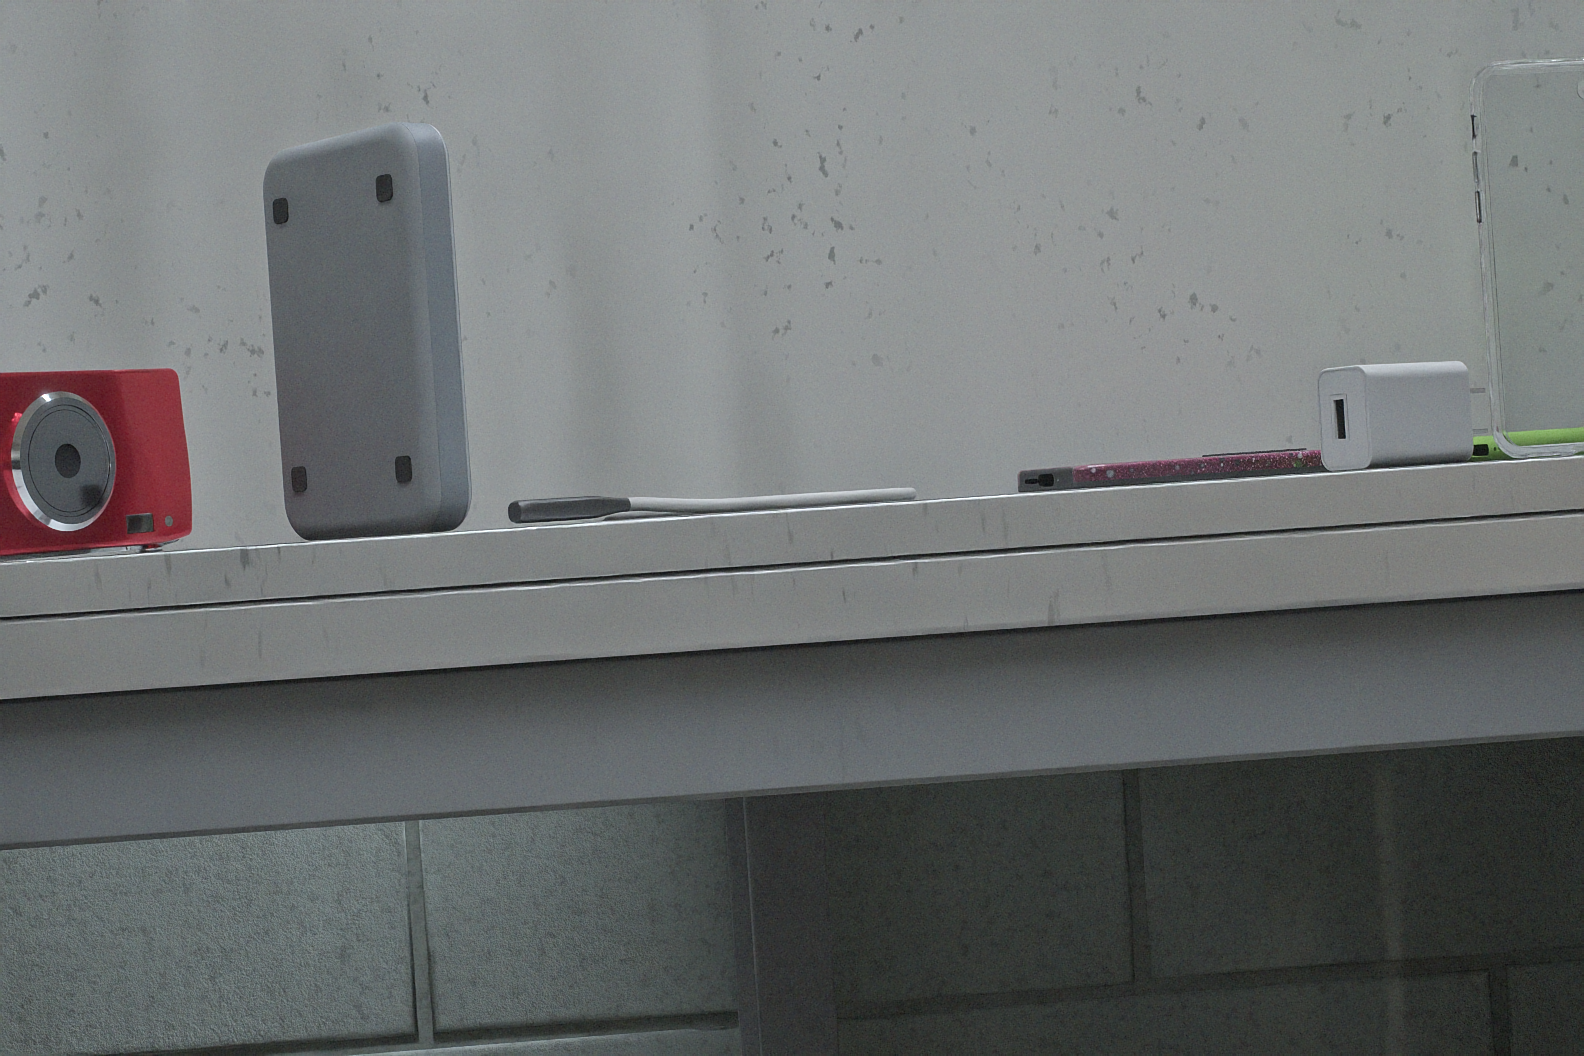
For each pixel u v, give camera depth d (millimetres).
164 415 995
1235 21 1502
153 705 676
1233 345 1505
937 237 1494
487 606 670
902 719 684
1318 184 1507
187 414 1478
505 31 1484
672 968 2140
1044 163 1501
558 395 1490
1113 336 1508
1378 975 2167
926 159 1494
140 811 676
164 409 995
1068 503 675
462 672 679
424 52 1478
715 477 1495
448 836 2131
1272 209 1502
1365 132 1510
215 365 1481
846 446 1495
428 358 920
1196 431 1507
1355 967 2166
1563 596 692
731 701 682
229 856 2125
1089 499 675
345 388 950
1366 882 2162
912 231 1496
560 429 1490
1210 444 1507
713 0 1496
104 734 676
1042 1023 2153
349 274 945
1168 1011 2157
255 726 677
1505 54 1512
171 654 666
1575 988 2170
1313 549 679
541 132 1489
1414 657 690
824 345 1493
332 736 678
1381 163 1510
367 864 2129
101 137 1477
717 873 2141
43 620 665
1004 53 1498
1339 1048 2163
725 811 2080
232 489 1483
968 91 1494
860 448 1496
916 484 1498
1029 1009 2153
